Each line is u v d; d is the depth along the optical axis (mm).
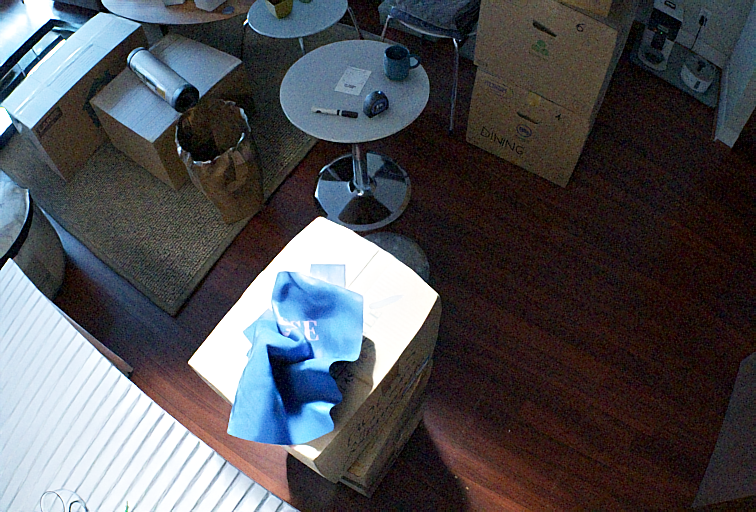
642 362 1757
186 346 1830
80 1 2827
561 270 1939
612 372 1747
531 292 1901
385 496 1586
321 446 739
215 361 798
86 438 899
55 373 961
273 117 2299
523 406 1709
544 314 1860
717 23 2307
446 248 1991
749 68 1892
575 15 1424
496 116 1998
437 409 1717
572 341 1809
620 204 2072
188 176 2145
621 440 1630
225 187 1825
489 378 1760
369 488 1348
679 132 2270
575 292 1896
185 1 2170
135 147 2037
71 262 2001
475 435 1671
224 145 2050
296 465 1637
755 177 2151
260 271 1963
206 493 871
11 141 2359
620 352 1780
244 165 1795
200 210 2081
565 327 1834
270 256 1991
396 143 2225
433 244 2000
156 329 1861
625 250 1972
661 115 2319
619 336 1809
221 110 1910
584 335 1817
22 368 963
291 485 1605
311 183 2140
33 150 2205
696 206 2067
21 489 833
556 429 1666
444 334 1837
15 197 1653
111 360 1639
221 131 2003
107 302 1913
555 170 2053
